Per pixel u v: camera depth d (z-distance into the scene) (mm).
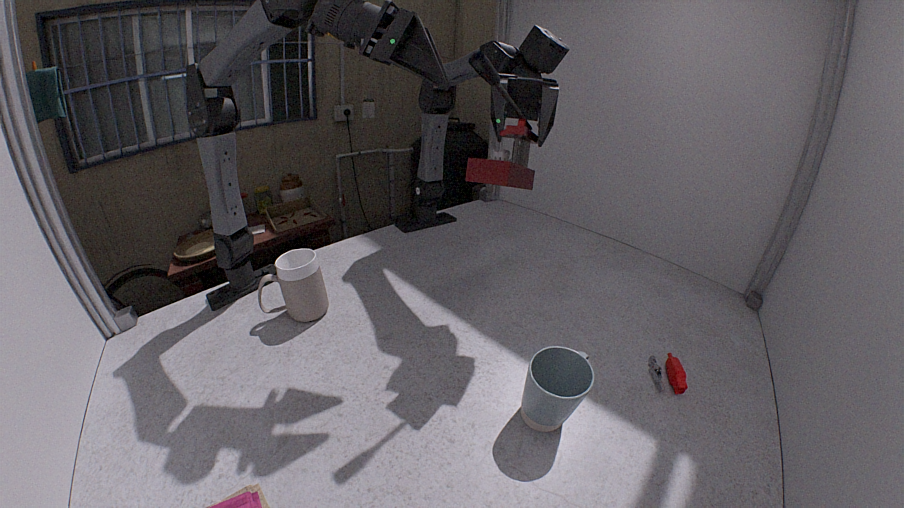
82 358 241
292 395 337
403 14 238
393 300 550
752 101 424
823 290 258
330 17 254
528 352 440
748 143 470
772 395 294
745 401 299
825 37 232
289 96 3864
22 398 105
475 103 2308
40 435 110
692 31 458
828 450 133
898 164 118
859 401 121
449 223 906
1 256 118
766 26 322
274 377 358
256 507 189
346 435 297
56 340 193
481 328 490
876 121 153
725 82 456
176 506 164
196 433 248
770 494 169
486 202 1117
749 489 185
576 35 689
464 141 1978
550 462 275
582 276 651
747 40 371
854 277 189
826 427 153
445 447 296
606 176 814
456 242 786
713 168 563
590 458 273
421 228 854
